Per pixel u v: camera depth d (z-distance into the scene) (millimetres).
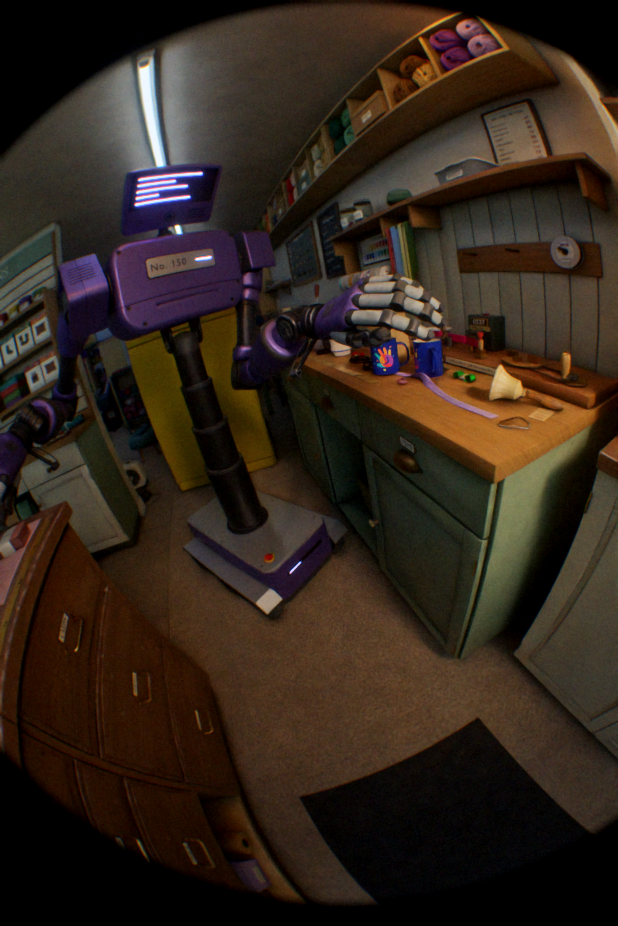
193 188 664
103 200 1047
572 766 381
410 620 1112
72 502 1381
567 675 557
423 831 341
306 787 543
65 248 1357
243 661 1015
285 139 1161
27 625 226
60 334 616
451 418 585
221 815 356
